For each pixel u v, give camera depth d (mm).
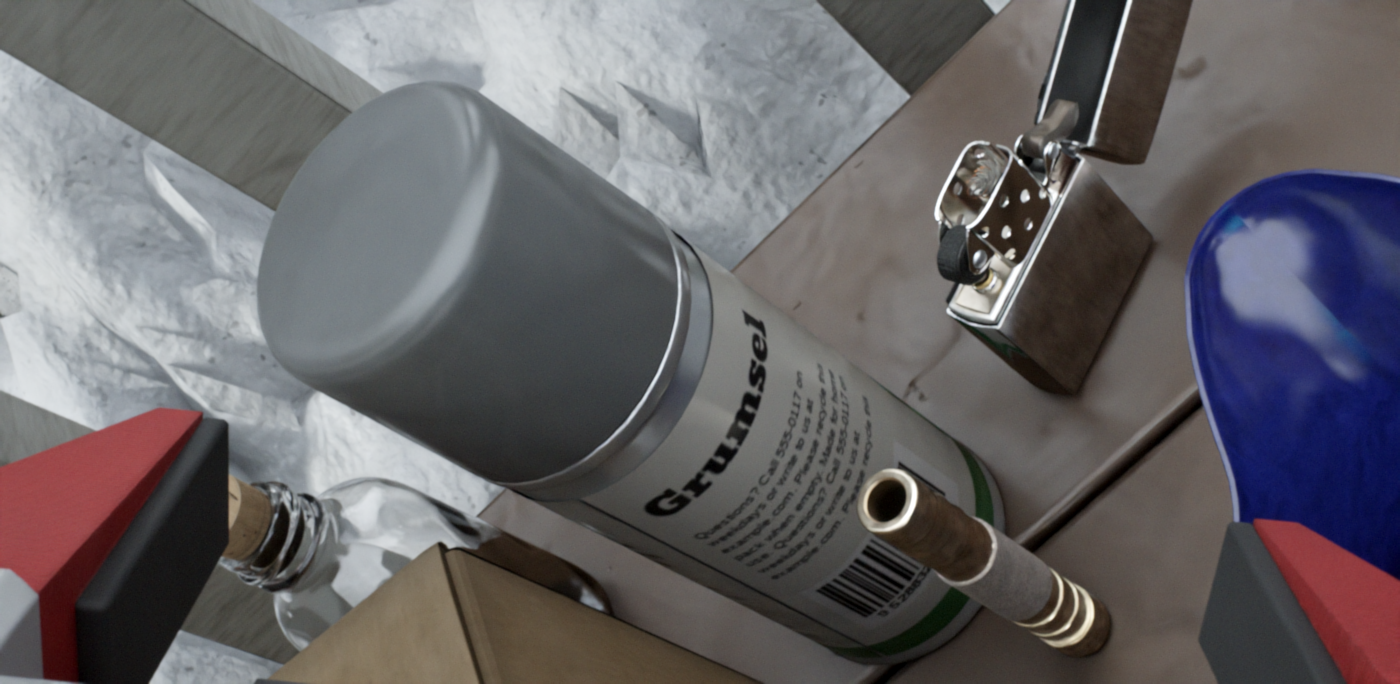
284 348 230
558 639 233
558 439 240
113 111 360
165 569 112
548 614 236
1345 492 175
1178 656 293
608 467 251
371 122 239
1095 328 324
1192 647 293
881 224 375
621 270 237
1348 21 325
